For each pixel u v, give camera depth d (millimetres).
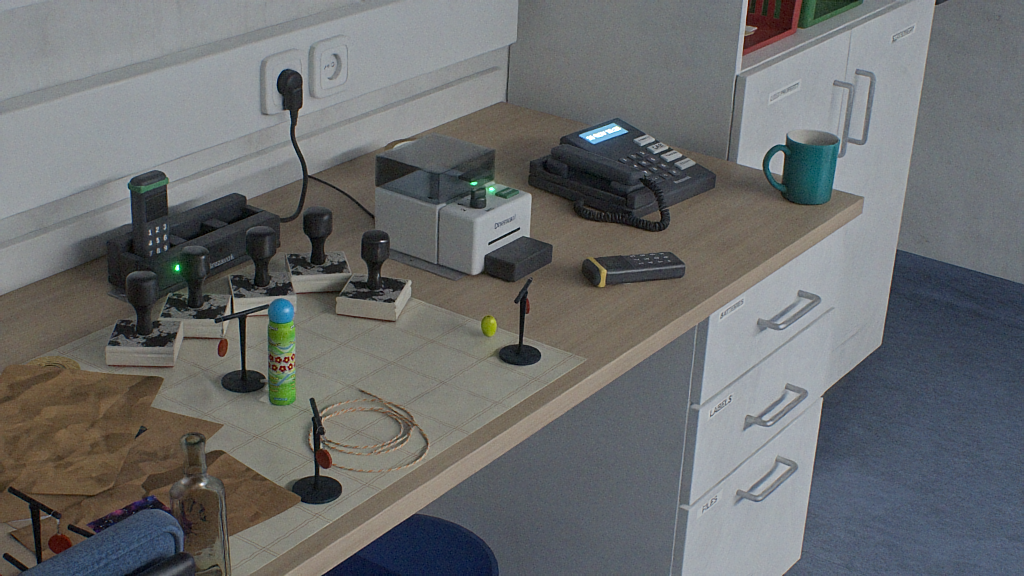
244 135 2262
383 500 1625
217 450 1693
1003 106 3736
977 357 3702
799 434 2563
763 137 2694
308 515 1592
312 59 2324
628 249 2244
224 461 1673
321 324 1982
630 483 2324
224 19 2235
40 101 1957
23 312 1976
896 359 3673
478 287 2105
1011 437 3365
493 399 1827
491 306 2054
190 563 1159
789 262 2331
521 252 2140
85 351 1888
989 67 3726
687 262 2212
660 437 2265
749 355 2304
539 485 2428
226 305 1956
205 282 2080
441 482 1683
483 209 2124
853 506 3088
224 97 2207
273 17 2315
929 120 3851
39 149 1967
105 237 2135
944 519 3061
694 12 2593
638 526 2341
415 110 2621
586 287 2121
